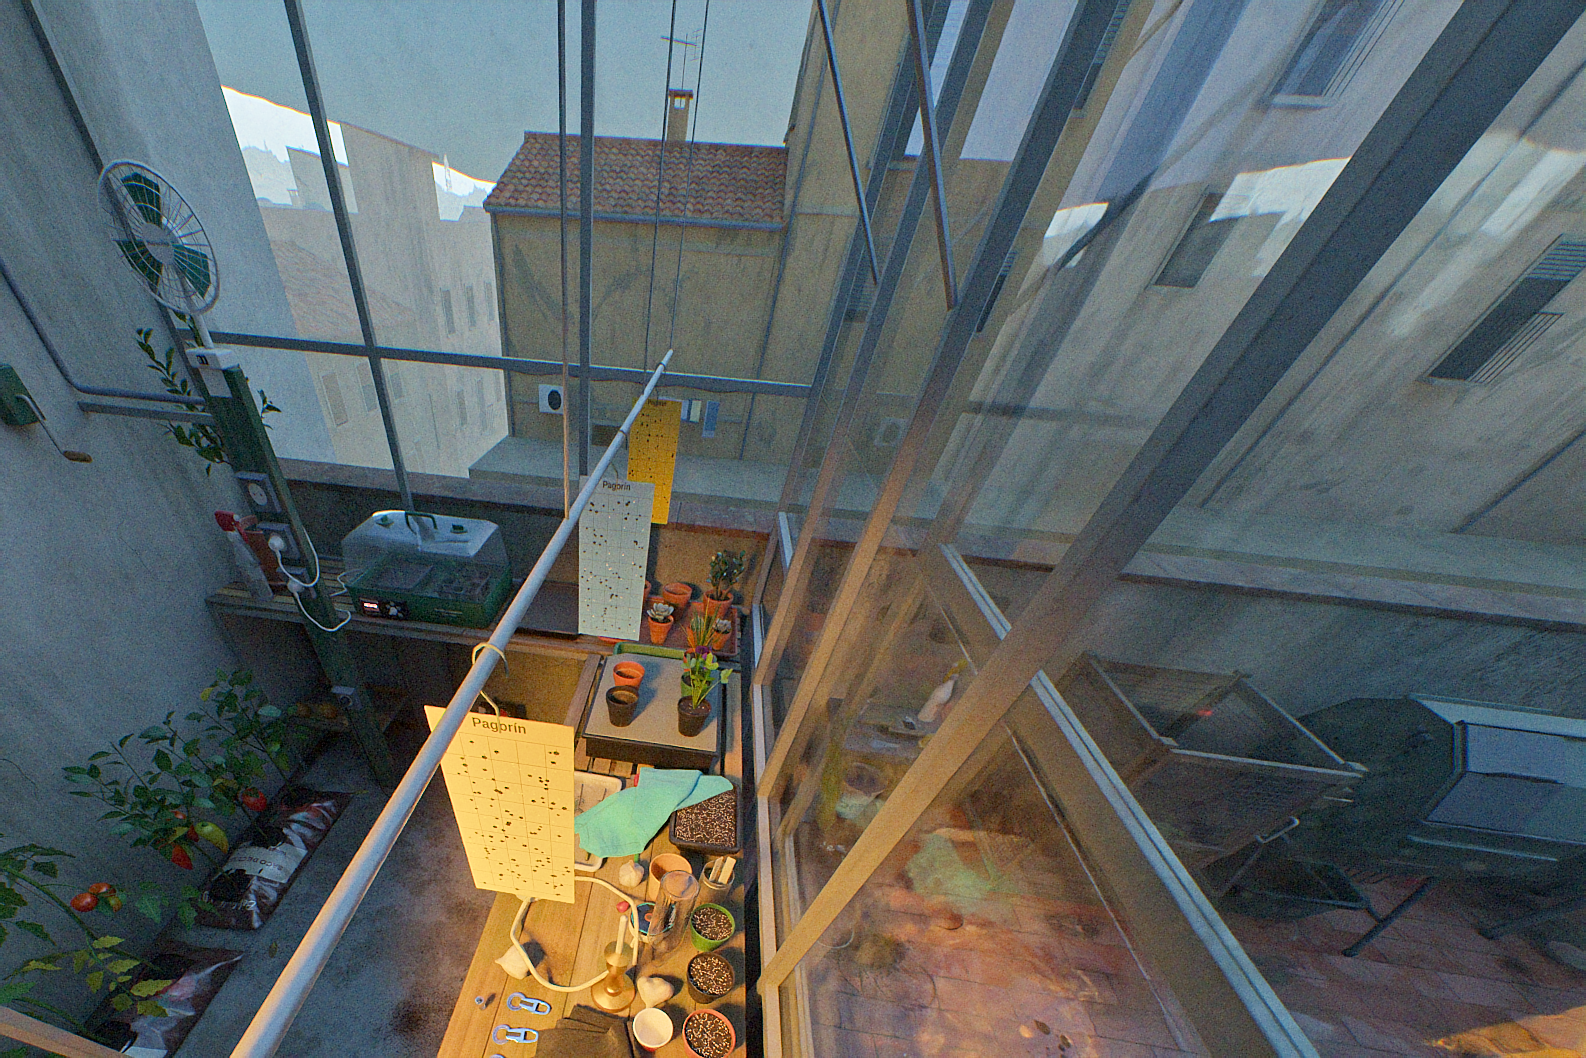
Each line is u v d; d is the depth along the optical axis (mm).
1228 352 277
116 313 1413
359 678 1916
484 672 261
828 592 1865
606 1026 866
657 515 1081
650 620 1653
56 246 1265
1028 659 411
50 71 1205
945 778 517
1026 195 536
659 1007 914
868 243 900
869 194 1153
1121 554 346
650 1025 881
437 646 2282
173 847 1580
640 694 1378
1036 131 506
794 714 1077
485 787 359
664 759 1302
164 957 1681
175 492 1650
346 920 168
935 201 554
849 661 2059
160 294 1493
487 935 990
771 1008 922
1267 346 266
